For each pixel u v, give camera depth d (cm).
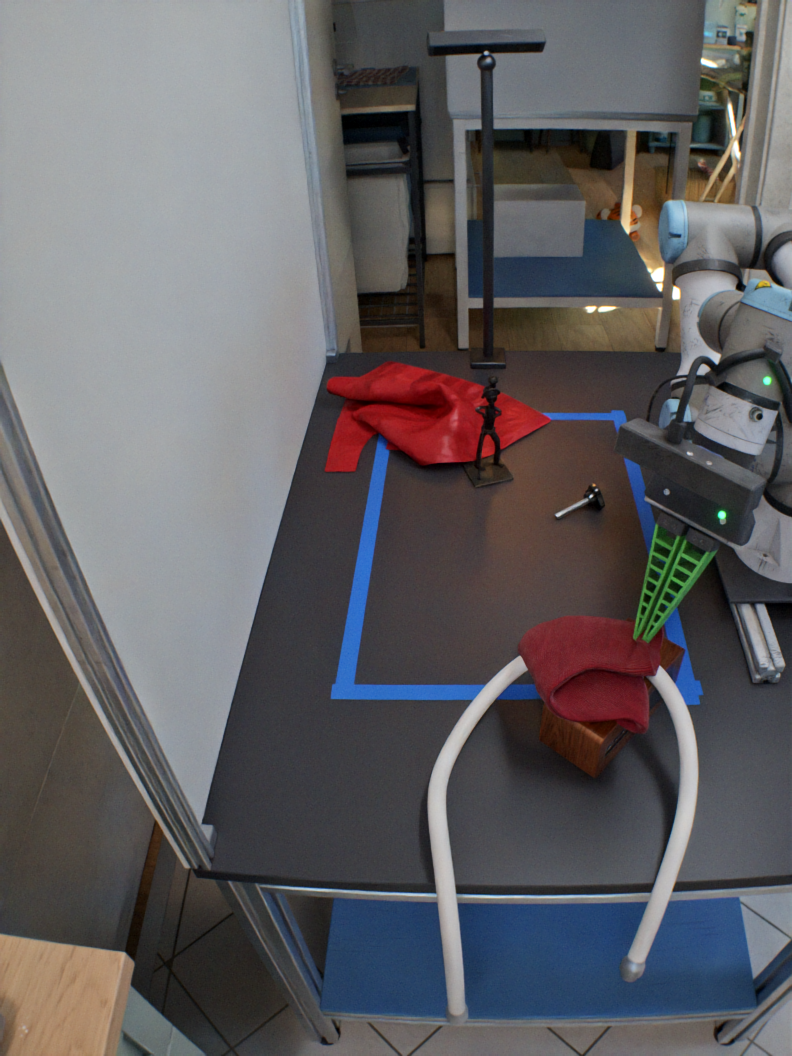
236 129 81.6
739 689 80.9
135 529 59.4
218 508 80.1
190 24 64.8
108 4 48.3
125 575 57.5
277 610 94.3
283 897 82.8
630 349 285.2
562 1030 115.7
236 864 69.4
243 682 86.1
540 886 66.4
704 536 67.1
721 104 483.7
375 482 112.3
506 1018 98.6
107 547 54.5
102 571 53.6
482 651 87.7
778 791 71.0
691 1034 112.5
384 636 90.2
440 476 112.5
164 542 65.4
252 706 83.5
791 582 87.2
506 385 130.6
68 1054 41.7
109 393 54.4
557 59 216.4
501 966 104.2
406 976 104.0
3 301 40.0
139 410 59.8
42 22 40.2
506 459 114.7
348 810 73.4
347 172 249.5
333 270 227.0
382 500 109.1
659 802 71.6
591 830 70.1
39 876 102.3
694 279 82.1
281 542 103.6
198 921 133.9
